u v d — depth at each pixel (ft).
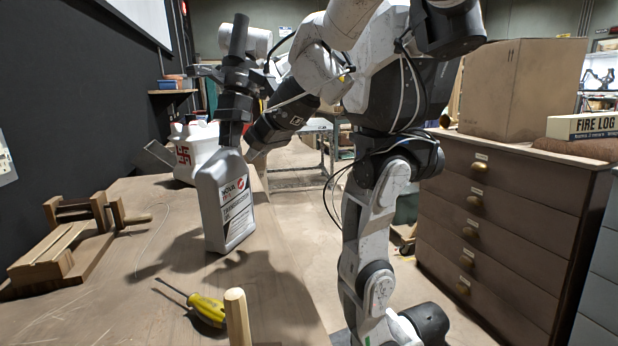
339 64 1.727
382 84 2.294
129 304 1.757
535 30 28.670
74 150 3.313
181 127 4.001
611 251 3.049
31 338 1.537
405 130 2.528
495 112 4.299
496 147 4.193
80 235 2.484
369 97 2.387
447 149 5.139
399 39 2.060
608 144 3.268
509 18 31.016
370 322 3.046
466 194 4.848
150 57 7.793
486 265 4.631
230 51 2.120
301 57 1.690
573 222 3.360
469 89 4.770
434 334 3.622
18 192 2.364
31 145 2.594
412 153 2.763
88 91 3.856
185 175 3.855
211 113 12.416
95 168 3.775
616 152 3.171
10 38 2.500
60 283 1.920
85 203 2.422
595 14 24.056
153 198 3.463
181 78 8.613
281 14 26.948
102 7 4.461
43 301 1.808
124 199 3.463
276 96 1.836
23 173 2.449
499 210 4.280
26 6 2.775
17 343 1.509
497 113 4.266
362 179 2.799
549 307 3.747
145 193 3.640
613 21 23.034
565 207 3.421
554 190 3.515
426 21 1.894
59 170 2.972
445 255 5.529
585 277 3.622
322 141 13.257
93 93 4.001
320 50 1.693
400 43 2.060
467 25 1.742
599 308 3.216
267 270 2.038
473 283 4.940
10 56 2.472
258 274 1.998
